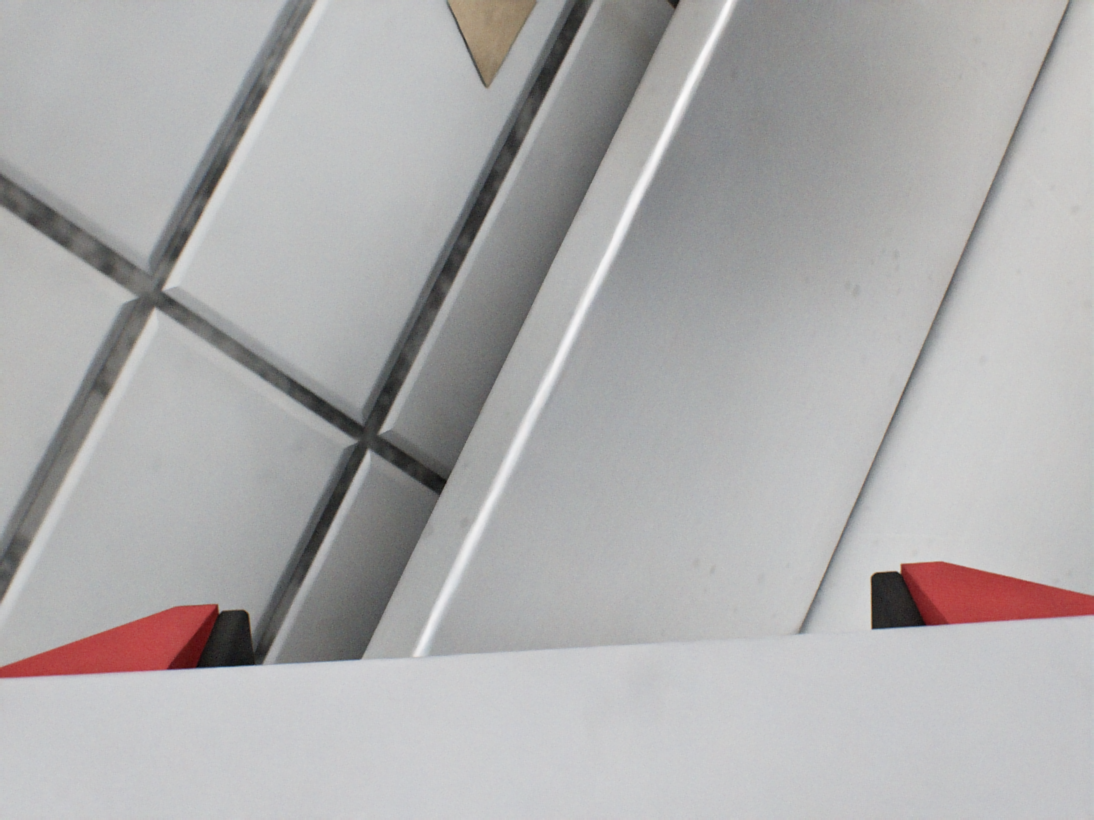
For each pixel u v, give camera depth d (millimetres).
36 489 273
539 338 303
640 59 347
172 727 64
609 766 60
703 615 336
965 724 61
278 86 291
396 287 315
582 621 313
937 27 356
